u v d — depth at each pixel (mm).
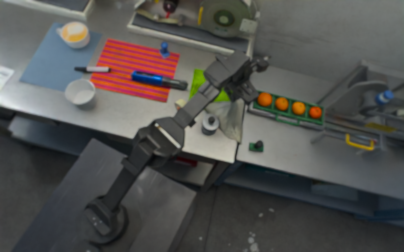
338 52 1168
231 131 947
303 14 1026
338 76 1317
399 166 1145
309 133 1155
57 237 801
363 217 1683
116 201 657
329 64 1252
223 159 918
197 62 1062
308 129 1163
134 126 927
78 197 852
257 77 1237
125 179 626
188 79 1027
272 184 1599
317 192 1612
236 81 743
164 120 639
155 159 599
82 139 1528
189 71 1041
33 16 1057
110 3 1129
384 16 956
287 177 1627
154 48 1059
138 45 1056
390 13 940
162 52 1031
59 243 795
